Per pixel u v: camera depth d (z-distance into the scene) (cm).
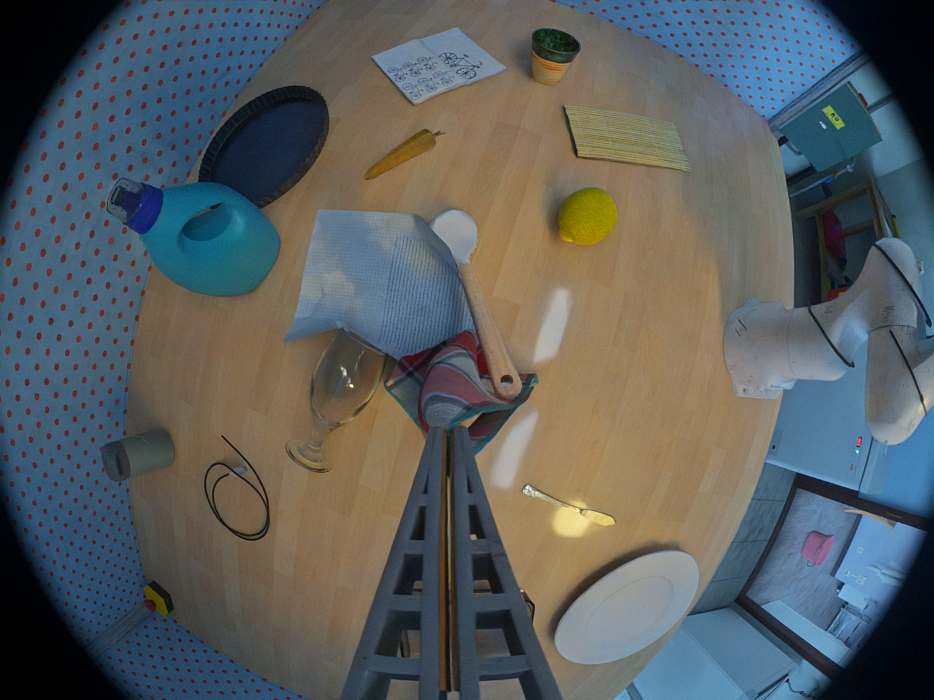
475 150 45.2
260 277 41.8
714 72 46.8
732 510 45.4
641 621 43.0
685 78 48.2
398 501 43.3
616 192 45.9
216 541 41.4
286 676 40.2
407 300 44.1
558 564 43.8
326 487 42.9
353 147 44.5
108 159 21.0
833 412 87.0
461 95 45.5
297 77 44.5
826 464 81.9
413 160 44.8
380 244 44.2
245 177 43.5
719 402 45.7
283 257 43.6
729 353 44.7
